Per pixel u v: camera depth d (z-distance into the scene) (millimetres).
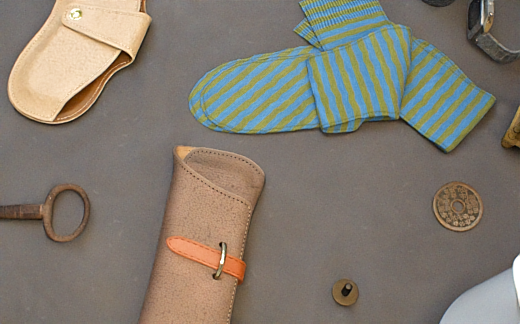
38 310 545
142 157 587
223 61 617
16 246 561
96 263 558
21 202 573
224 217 541
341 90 596
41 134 592
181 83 609
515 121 588
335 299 549
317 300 553
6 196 574
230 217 541
